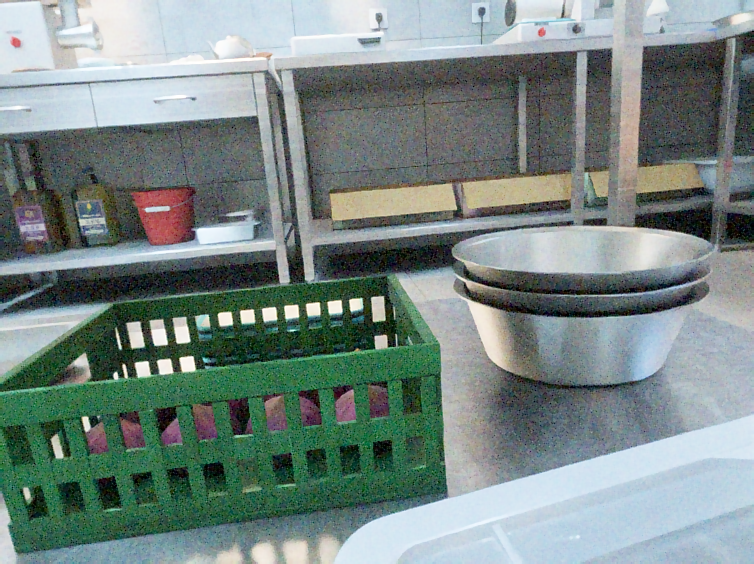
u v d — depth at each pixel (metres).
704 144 2.758
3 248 2.411
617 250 0.773
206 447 0.410
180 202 2.070
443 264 2.255
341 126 2.521
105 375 0.593
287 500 0.429
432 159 2.610
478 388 0.634
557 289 0.565
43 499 0.450
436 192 2.128
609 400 0.580
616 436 0.509
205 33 2.355
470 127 2.594
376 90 2.500
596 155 2.704
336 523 0.419
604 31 1.981
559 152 2.677
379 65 1.875
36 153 2.393
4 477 0.396
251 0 2.344
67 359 0.500
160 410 0.556
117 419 0.395
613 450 0.487
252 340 0.656
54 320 1.849
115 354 0.624
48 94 1.744
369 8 2.409
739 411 0.536
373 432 0.423
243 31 2.371
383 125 2.542
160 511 0.418
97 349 0.579
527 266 0.817
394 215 2.150
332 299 0.655
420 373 0.415
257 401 0.405
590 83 2.610
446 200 2.119
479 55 1.856
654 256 0.721
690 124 2.723
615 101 0.959
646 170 2.221
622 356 0.582
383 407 0.491
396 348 0.408
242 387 0.401
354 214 2.075
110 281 2.460
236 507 0.425
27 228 2.070
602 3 2.041
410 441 0.515
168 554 0.400
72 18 1.970
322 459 0.496
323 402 0.411
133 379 0.389
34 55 1.910
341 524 0.417
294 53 1.878
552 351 0.595
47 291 2.349
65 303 2.093
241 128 2.470
